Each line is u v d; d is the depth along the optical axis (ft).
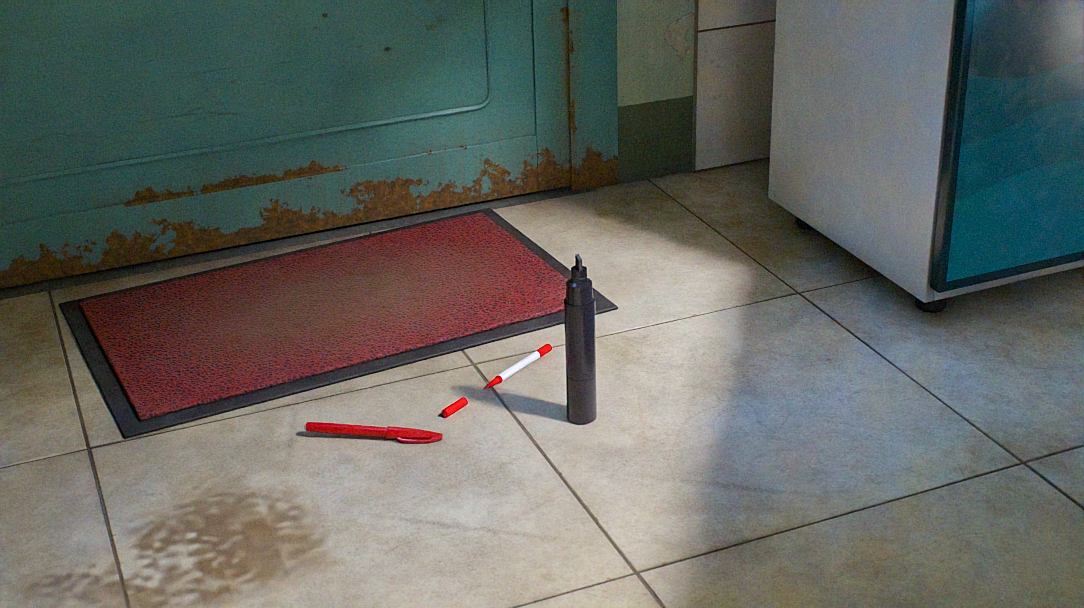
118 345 5.215
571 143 6.381
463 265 5.750
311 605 3.907
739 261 5.794
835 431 4.632
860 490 4.331
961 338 5.170
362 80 5.915
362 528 4.221
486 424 4.725
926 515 4.208
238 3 5.591
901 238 5.256
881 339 5.179
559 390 4.911
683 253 5.875
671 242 5.975
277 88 5.790
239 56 5.677
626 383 4.942
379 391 4.935
